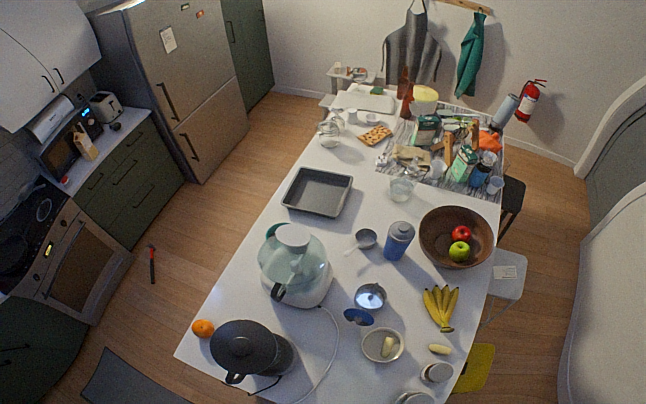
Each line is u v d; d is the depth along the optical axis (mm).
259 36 2577
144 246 2183
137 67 1478
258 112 3092
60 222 1318
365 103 1684
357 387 849
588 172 2353
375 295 1046
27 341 1137
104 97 1619
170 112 1842
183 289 1977
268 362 600
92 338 1662
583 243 1967
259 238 1199
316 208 1273
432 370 760
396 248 1016
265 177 2557
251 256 1153
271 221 1245
